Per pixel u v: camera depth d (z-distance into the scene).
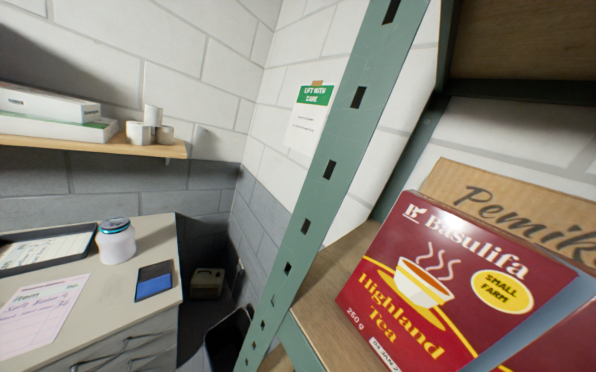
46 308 0.363
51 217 0.545
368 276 0.121
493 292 0.070
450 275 0.083
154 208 0.802
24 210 0.491
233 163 1.025
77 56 0.444
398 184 0.353
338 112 0.094
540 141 0.210
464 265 0.079
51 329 0.336
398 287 0.104
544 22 0.138
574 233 0.102
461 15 0.165
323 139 0.102
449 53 0.205
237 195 1.092
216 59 0.709
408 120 0.349
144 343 0.486
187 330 0.870
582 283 0.059
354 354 0.107
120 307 0.426
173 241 0.702
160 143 0.595
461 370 0.086
